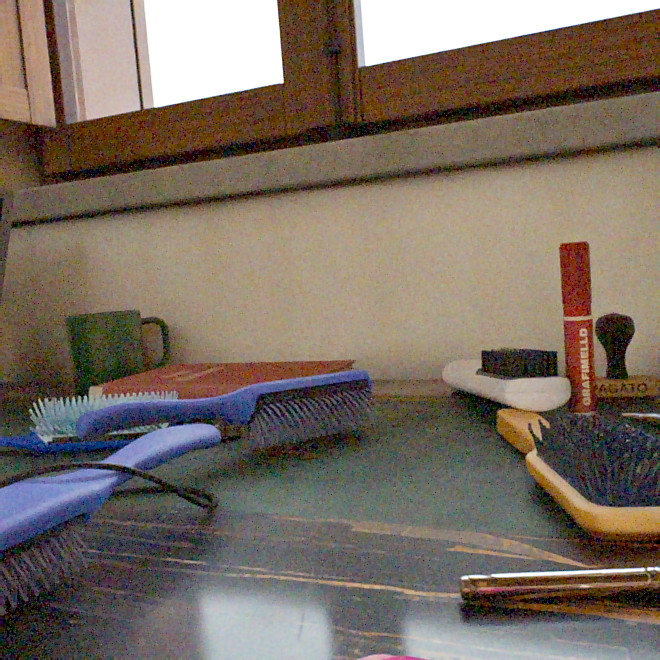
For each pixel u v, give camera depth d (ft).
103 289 3.094
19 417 2.364
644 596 0.833
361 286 2.616
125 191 2.871
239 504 1.304
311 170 2.540
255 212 2.758
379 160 2.436
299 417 1.681
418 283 2.529
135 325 2.648
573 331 1.630
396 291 2.565
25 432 2.109
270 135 3.268
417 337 2.552
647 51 2.624
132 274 3.023
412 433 1.734
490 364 1.802
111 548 1.113
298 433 1.651
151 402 1.498
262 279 2.777
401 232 2.534
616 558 0.940
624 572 0.831
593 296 2.302
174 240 2.920
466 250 2.449
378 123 3.104
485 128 2.285
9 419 2.341
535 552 0.978
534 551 0.981
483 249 2.426
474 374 1.894
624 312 2.270
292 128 3.220
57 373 3.250
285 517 1.192
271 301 2.772
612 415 1.758
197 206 2.859
